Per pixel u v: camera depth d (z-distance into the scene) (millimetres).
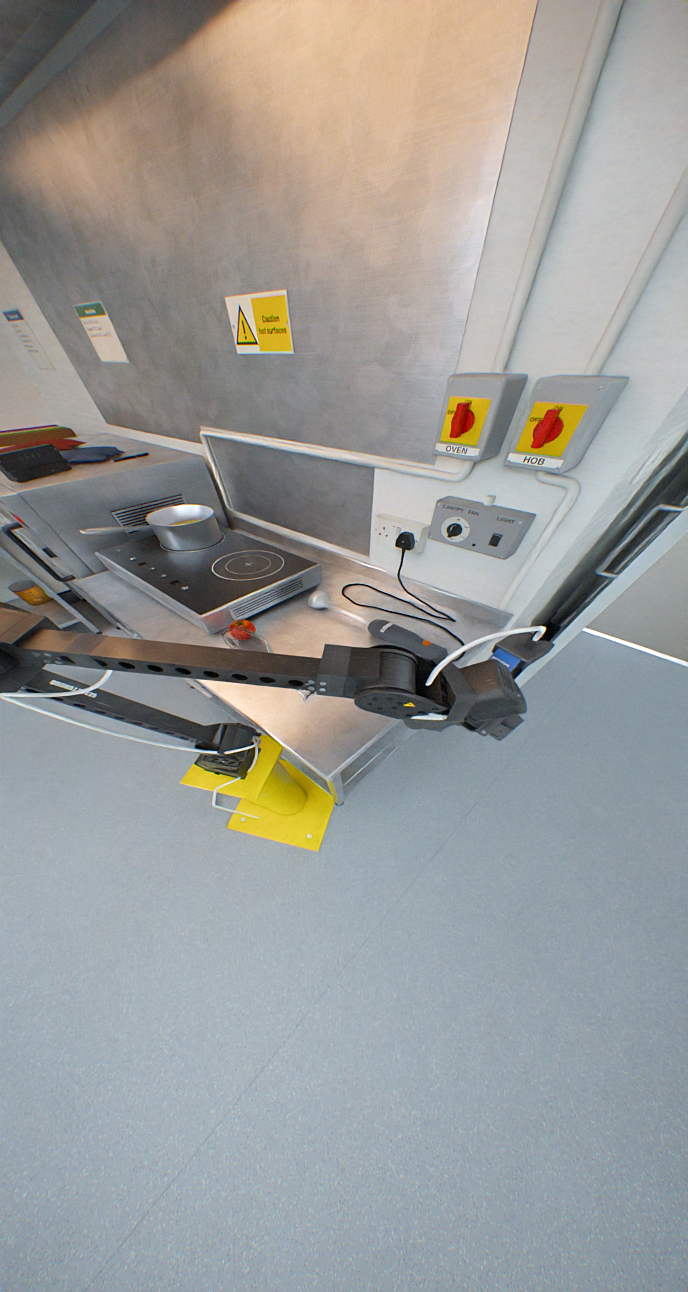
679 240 349
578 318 429
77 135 646
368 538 958
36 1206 721
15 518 1035
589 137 339
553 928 1044
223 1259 676
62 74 587
